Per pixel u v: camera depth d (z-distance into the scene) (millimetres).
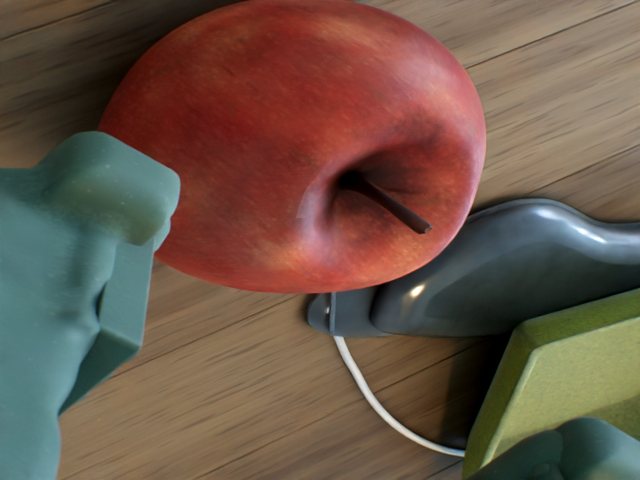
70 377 135
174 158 248
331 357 369
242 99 244
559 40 345
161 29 282
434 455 421
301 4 260
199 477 369
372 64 249
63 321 140
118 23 275
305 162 243
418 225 252
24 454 118
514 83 345
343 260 262
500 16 330
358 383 379
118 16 275
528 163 366
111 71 281
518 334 376
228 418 361
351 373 377
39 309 140
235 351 348
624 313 378
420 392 399
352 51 249
